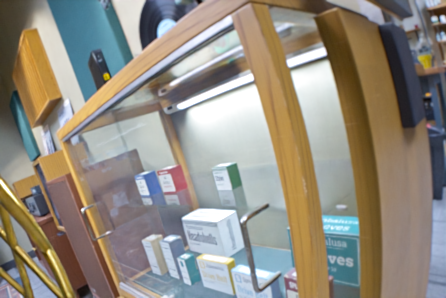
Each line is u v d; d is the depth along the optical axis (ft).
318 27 0.793
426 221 1.453
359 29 0.775
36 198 5.905
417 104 0.986
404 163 1.060
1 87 10.475
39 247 0.693
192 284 2.731
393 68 0.923
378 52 0.873
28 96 7.115
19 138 11.109
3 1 6.590
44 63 5.731
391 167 0.949
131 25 3.147
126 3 2.997
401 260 1.143
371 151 0.855
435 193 4.308
